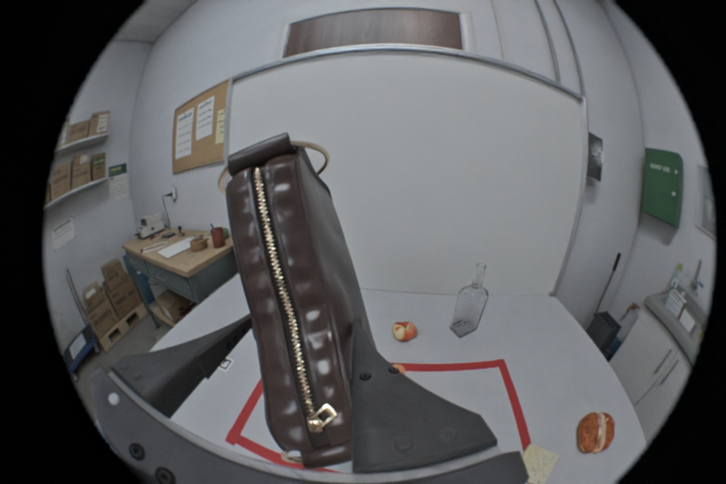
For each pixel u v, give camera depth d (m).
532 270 0.754
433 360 0.516
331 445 0.074
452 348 0.556
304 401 0.088
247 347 0.498
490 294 0.814
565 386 0.331
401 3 0.528
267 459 0.211
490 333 0.602
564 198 0.628
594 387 0.274
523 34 0.491
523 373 0.424
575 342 0.474
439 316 0.702
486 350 0.533
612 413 0.150
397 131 0.640
